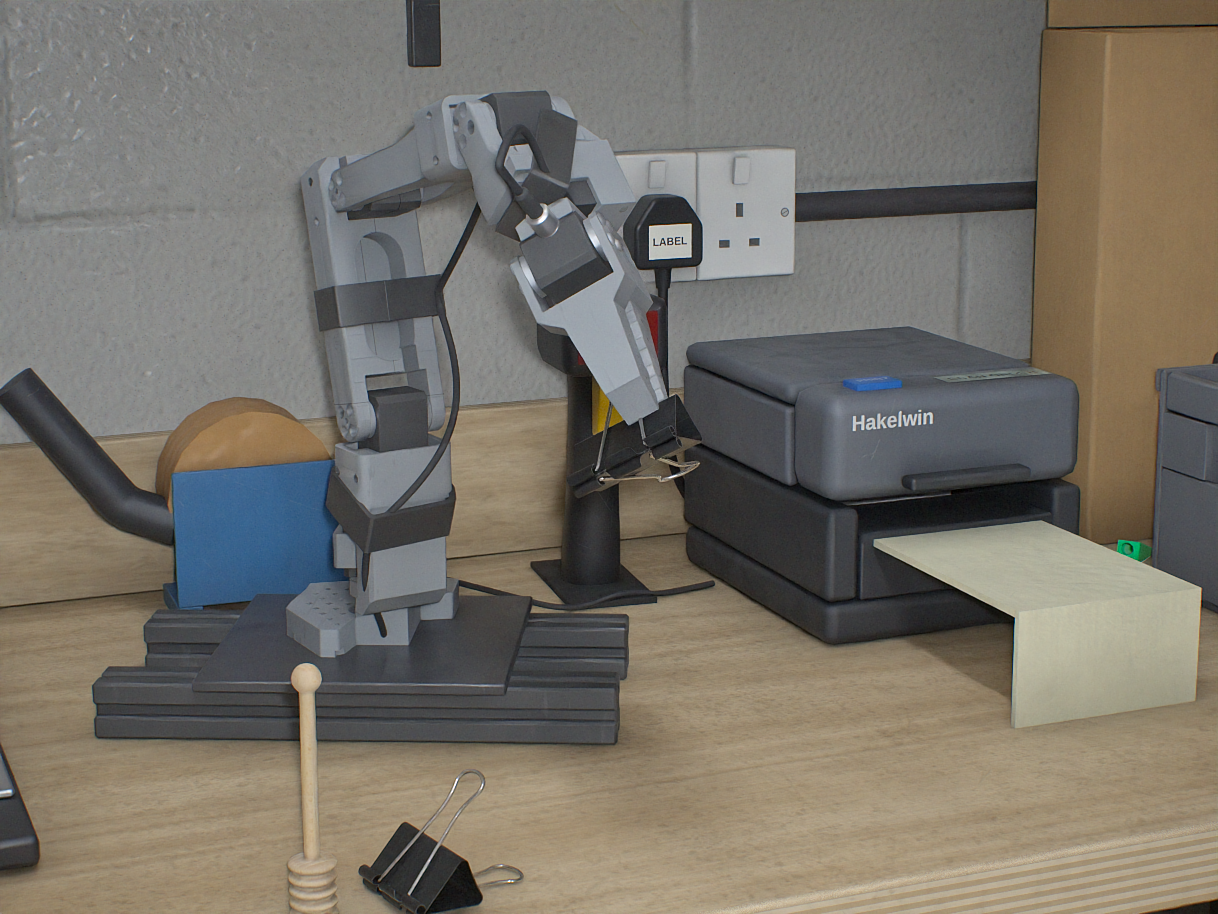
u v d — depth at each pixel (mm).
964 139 1602
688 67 1512
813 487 1302
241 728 1155
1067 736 1156
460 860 941
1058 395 1324
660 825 1043
